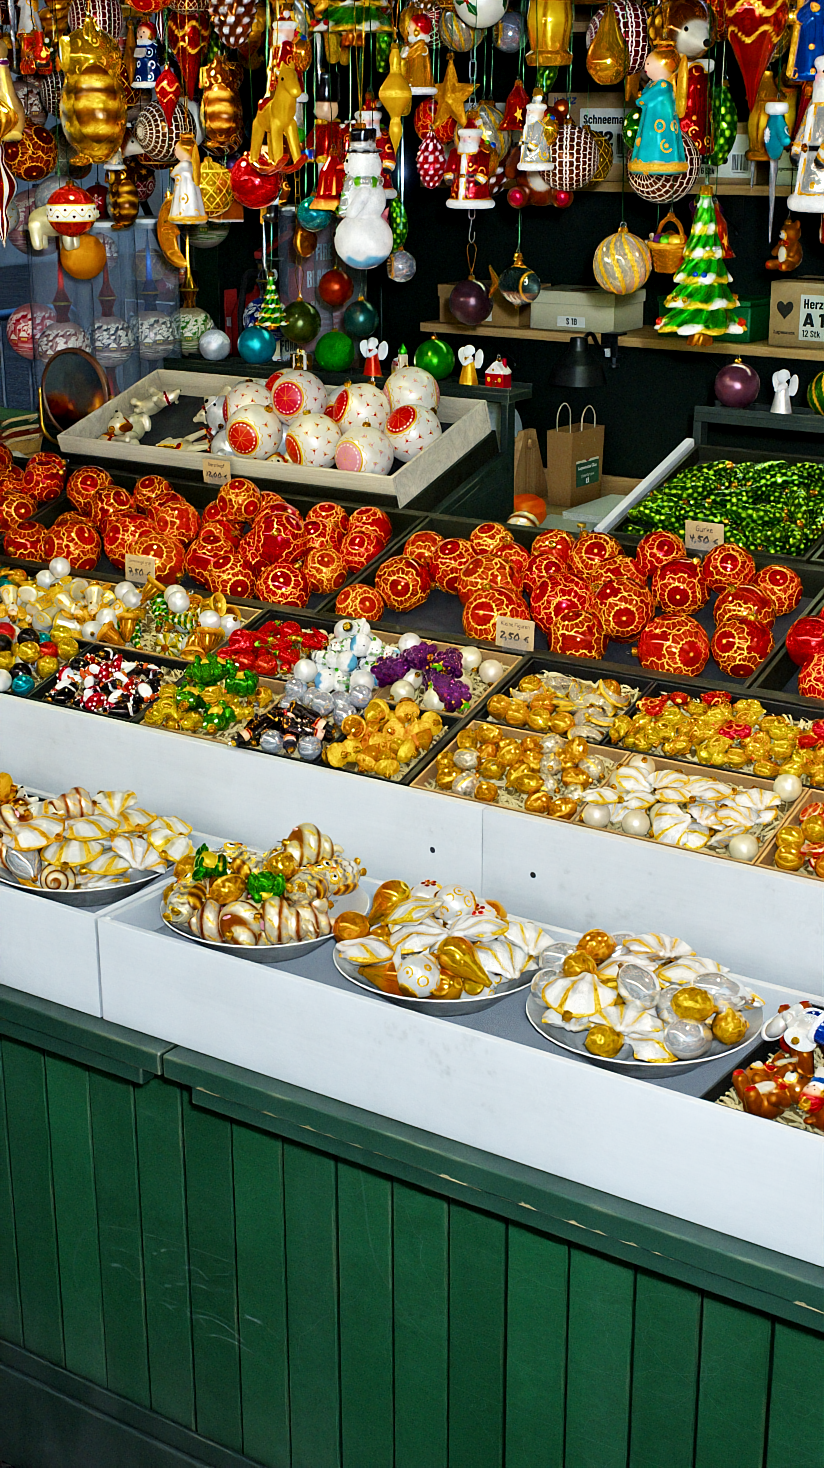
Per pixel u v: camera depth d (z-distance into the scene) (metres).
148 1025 1.928
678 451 2.537
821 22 1.741
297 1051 1.818
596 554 2.314
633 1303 1.995
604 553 2.315
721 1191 1.581
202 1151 2.308
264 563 2.493
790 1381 1.901
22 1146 2.505
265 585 2.406
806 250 4.151
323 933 1.910
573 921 1.915
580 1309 2.032
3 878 2.051
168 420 2.960
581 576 2.251
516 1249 2.062
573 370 4.077
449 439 2.653
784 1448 1.926
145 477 2.737
